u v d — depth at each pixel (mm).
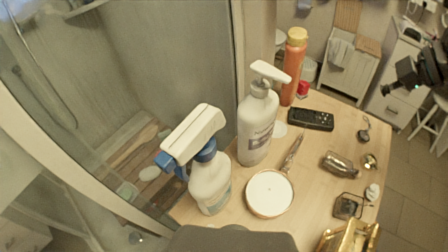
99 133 1348
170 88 982
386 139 366
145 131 899
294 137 450
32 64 820
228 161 291
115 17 894
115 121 1425
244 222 341
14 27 629
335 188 336
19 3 632
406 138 1001
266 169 411
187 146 183
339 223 282
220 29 521
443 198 529
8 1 581
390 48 872
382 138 372
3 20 601
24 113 182
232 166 434
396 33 766
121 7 792
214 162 250
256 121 307
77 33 960
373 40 1115
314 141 429
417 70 167
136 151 874
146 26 761
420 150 877
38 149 209
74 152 1227
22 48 742
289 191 342
